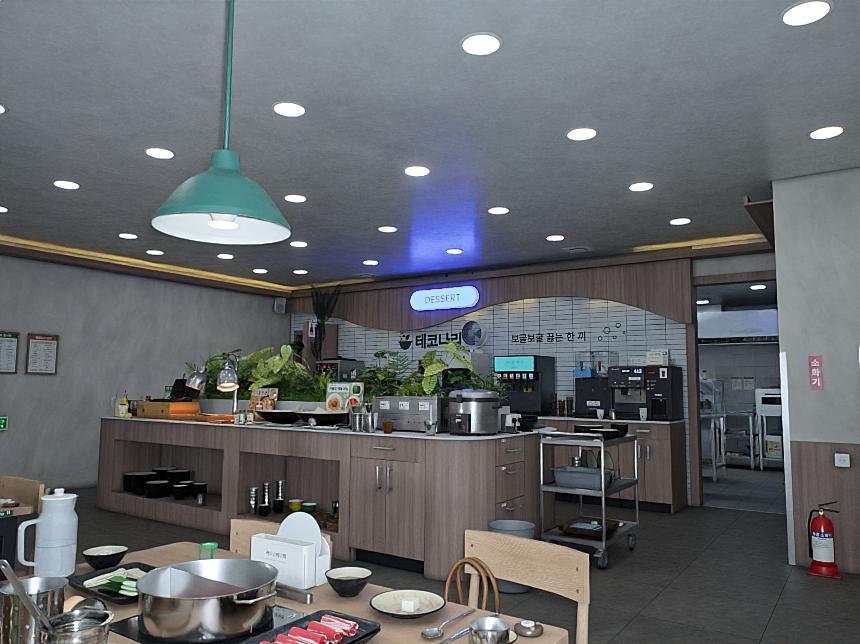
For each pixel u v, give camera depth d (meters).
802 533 4.503
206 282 8.911
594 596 3.798
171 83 3.324
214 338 9.216
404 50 2.979
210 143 4.145
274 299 10.186
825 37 2.841
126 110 3.655
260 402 6.048
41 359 7.265
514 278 8.039
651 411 6.600
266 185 5.005
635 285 7.172
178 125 3.861
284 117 3.734
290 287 10.192
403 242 6.947
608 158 4.358
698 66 3.105
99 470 6.432
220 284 9.103
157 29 2.819
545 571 1.769
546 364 7.565
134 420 6.143
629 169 4.574
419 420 4.597
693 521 5.969
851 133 3.901
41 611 1.137
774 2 2.587
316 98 3.484
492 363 8.276
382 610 1.395
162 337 8.536
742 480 8.679
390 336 9.257
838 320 4.485
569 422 6.956
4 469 6.913
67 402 7.488
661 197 5.238
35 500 2.815
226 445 5.355
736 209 5.570
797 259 4.659
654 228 6.254
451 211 5.705
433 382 4.992
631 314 7.311
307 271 8.745
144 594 1.268
